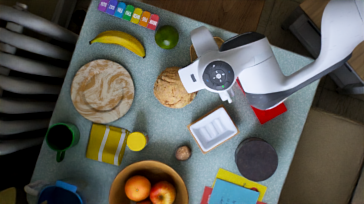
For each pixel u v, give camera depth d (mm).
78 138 1769
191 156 1780
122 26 1787
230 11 2064
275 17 2508
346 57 1288
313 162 2030
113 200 1730
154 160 1710
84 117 1776
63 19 2476
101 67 1777
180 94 1672
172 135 1782
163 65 1782
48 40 2378
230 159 1774
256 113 1752
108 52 1790
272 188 1768
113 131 1784
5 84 1641
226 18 2065
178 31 1779
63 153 1771
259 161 1645
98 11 1791
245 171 1647
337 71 2348
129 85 1772
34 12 2138
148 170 1765
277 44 2508
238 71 1314
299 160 2036
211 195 1770
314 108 2033
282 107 1748
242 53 1323
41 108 1912
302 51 2503
